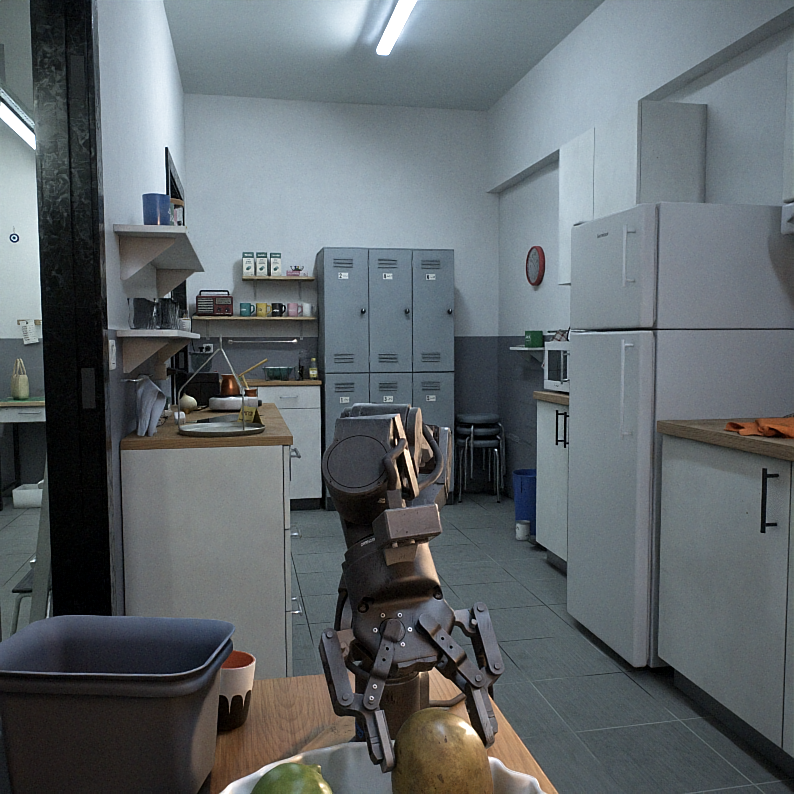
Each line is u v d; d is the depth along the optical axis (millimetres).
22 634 742
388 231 5607
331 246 5530
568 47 4278
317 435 5195
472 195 5716
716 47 2964
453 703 878
